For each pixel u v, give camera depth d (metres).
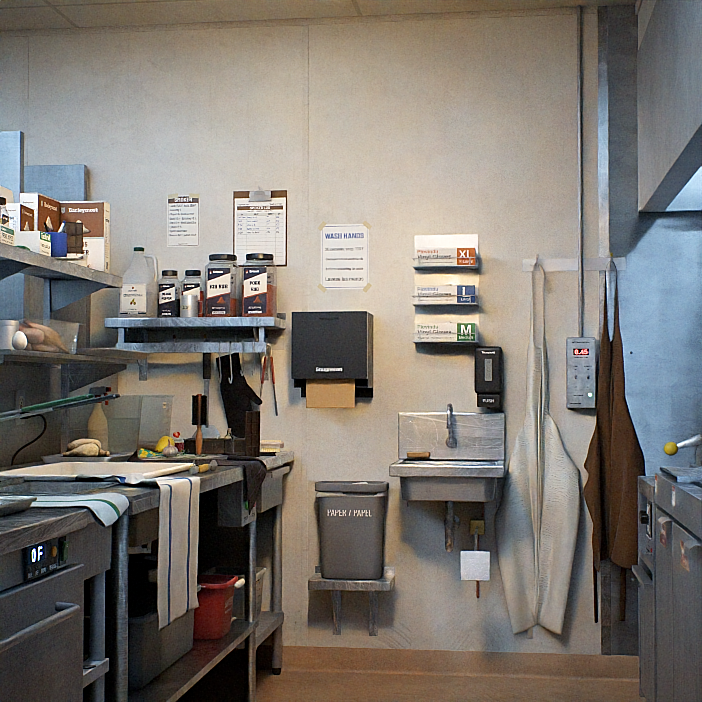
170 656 3.546
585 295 4.850
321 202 5.005
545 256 4.876
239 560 5.006
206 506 4.483
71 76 5.166
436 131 4.950
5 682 2.038
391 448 4.936
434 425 4.879
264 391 5.013
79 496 2.722
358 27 5.006
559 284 4.865
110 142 5.134
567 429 4.844
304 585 4.964
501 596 4.859
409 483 4.569
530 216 4.889
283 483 4.991
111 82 5.141
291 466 4.989
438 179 4.943
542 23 4.905
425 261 4.811
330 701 4.464
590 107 4.870
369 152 4.984
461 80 4.942
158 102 5.111
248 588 4.262
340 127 5.004
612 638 4.797
